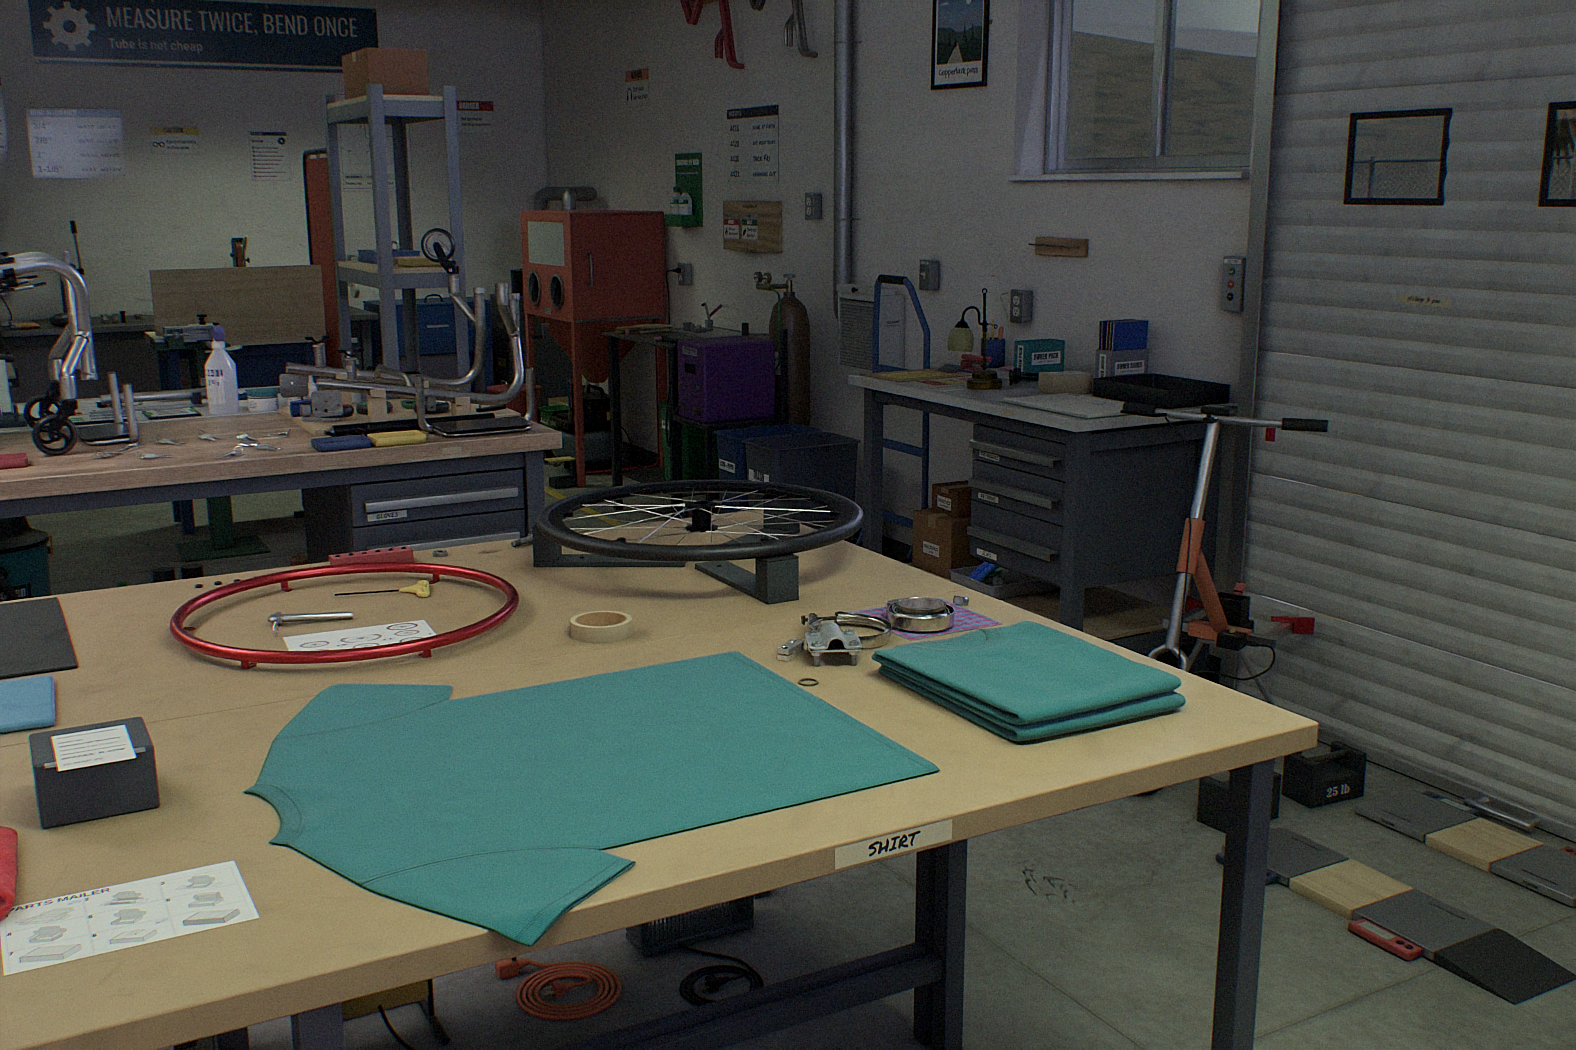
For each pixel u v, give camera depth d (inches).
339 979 51.64
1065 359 200.05
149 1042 48.80
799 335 250.34
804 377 252.58
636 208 317.26
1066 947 120.18
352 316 319.13
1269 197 164.59
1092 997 112.75
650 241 302.53
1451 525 147.52
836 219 240.88
